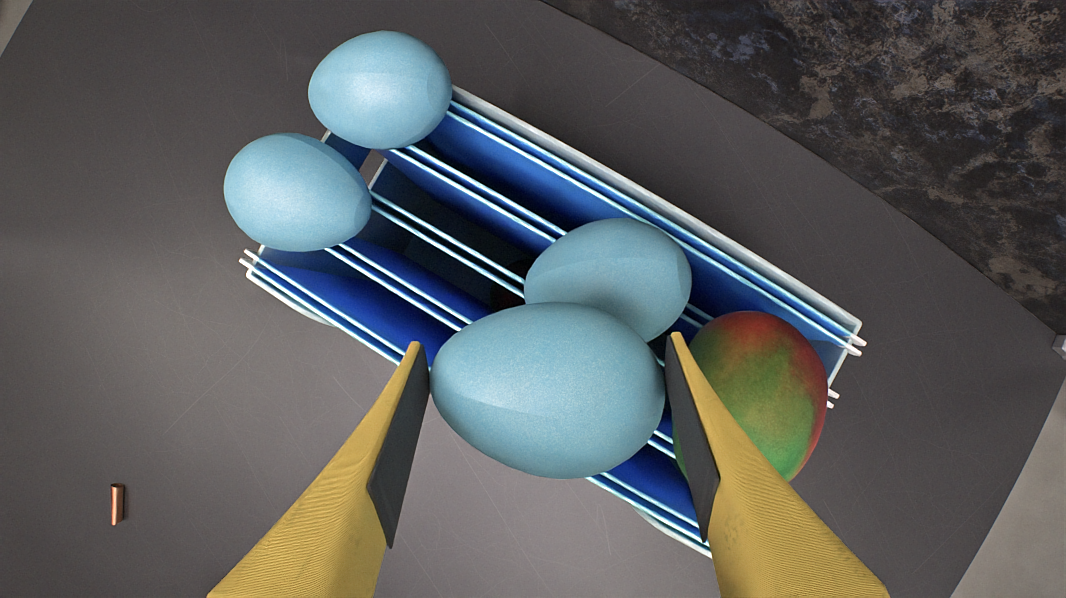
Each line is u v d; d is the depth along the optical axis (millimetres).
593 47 541
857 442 509
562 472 171
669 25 464
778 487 114
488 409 165
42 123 584
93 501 559
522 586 525
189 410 554
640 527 520
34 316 574
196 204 562
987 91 293
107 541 556
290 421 546
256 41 565
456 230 539
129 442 558
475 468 532
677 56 507
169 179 566
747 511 110
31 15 595
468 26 550
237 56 566
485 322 179
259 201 244
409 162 299
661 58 528
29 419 570
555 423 161
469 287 536
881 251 514
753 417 213
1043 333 497
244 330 552
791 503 110
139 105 573
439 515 532
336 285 370
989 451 497
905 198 485
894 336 510
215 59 568
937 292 509
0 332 577
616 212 297
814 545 99
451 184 293
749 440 130
